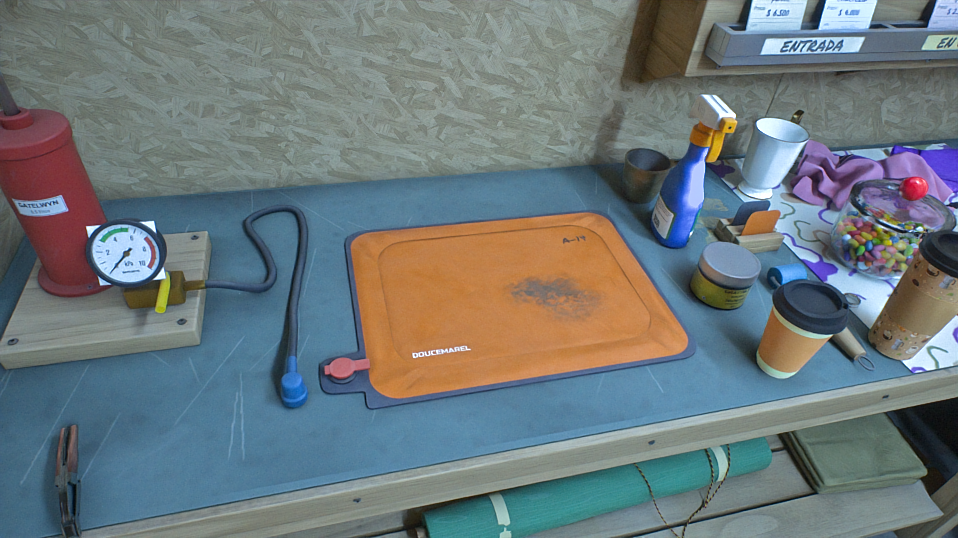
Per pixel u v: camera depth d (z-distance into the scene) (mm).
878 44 834
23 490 558
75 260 689
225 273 797
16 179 611
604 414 673
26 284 717
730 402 699
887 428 1474
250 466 593
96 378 657
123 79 796
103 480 571
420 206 946
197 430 619
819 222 995
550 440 642
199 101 839
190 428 620
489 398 677
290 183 960
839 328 654
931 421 1791
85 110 809
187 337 689
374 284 791
